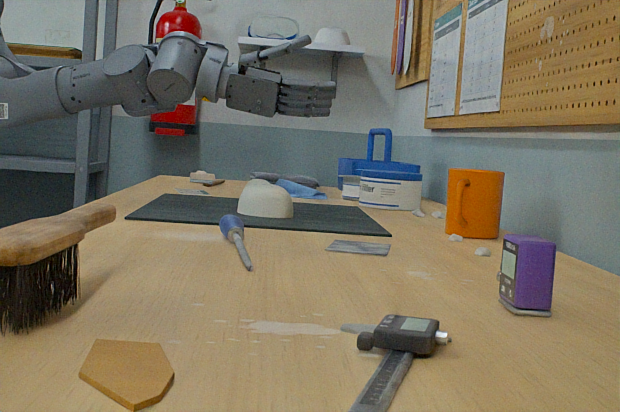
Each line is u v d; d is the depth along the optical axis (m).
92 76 1.570
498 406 0.481
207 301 0.715
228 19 3.162
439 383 0.519
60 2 3.132
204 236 1.144
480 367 0.564
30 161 2.768
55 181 3.168
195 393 0.465
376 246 1.153
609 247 1.148
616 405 0.500
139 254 0.946
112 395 0.444
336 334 0.629
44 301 0.599
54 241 0.596
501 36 1.667
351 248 1.112
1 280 0.562
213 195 1.864
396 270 0.965
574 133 1.308
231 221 1.124
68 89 1.584
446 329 0.673
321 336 0.619
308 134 3.200
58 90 1.588
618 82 1.100
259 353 0.559
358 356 0.570
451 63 2.115
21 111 1.598
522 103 1.512
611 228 1.146
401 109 3.035
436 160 2.351
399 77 3.044
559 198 1.355
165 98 1.562
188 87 1.534
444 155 2.250
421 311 0.738
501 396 0.501
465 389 0.510
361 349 0.576
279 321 0.659
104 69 1.563
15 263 0.550
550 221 1.390
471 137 1.966
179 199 1.646
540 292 0.750
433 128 2.319
